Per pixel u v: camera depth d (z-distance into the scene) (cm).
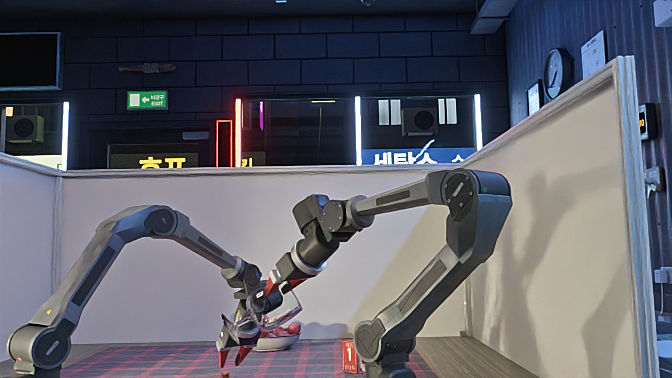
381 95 431.9
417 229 197.1
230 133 423.2
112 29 434.6
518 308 143.9
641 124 235.3
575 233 109.6
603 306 98.8
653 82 234.2
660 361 131.7
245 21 435.2
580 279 107.8
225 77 430.2
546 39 348.0
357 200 94.3
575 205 109.4
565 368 115.5
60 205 195.5
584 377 106.8
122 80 430.2
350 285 194.8
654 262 234.7
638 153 86.9
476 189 73.8
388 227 197.1
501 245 157.2
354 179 198.9
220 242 196.1
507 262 152.2
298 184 198.6
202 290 194.3
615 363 95.0
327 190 198.4
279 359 157.5
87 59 432.0
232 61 431.6
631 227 85.6
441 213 197.8
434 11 430.5
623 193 87.6
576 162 108.6
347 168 197.4
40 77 422.1
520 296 142.2
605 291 98.0
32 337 86.2
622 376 92.8
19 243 173.0
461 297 194.6
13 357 89.2
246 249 195.9
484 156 172.1
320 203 102.1
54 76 422.1
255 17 435.2
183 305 193.7
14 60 423.6
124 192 197.8
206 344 186.0
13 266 169.5
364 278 195.1
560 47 329.6
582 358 107.5
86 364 155.7
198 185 198.3
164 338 192.4
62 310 89.4
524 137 137.2
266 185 198.4
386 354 86.8
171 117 426.8
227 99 428.4
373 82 429.6
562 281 116.2
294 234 196.6
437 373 136.6
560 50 317.5
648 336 83.8
